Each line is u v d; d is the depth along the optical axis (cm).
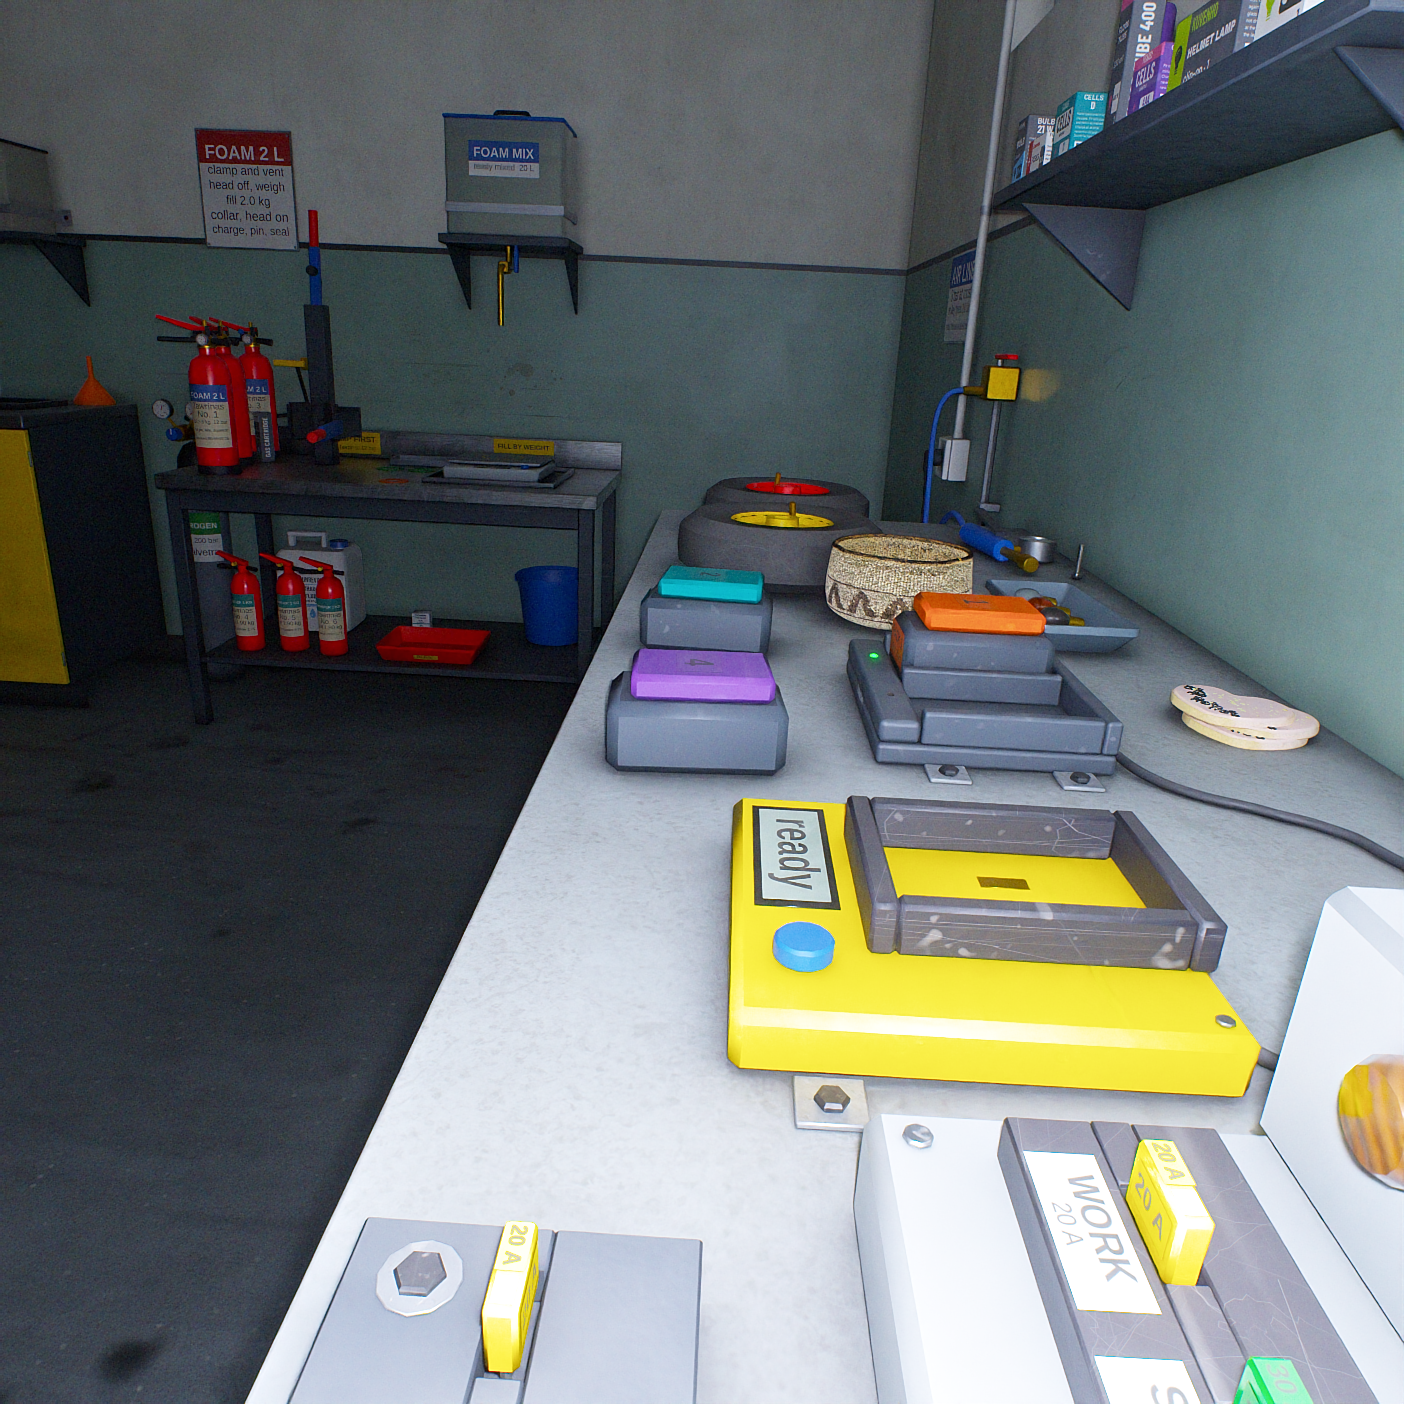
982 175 215.6
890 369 319.1
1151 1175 25.9
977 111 223.5
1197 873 57.2
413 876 226.7
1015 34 202.3
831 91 294.1
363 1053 170.6
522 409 327.3
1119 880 49.9
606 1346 25.9
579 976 45.3
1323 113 73.8
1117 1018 39.4
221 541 328.8
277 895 216.4
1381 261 78.1
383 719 316.5
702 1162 35.3
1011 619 78.7
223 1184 143.0
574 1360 25.5
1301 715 79.9
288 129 302.5
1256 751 76.0
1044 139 116.0
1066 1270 24.7
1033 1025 38.8
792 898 46.6
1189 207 113.0
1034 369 169.8
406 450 331.8
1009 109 195.6
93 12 293.8
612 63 293.7
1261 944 50.4
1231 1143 31.3
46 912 205.8
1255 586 94.7
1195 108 74.6
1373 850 60.1
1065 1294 24.2
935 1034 38.6
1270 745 76.2
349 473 295.9
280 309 319.7
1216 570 102.5
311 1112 157.1
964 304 224.7
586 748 70.5
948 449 214.2
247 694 332.0
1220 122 78.4
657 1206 33.4
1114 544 130.3
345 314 319.5
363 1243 28.5
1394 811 66.6
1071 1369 23.4
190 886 218.1
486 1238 28.9
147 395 330.1
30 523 287.4
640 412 326.3
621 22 290.1
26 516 286.8
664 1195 33.9
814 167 300.9
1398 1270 24.8
